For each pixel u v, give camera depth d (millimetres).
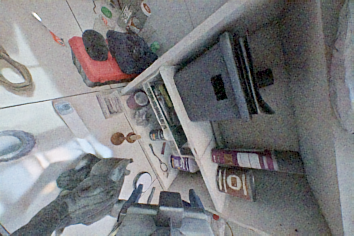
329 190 219
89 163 335
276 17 281
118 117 480
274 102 372
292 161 261
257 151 317
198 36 210
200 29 203
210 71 236
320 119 188
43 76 333
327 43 134
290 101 349
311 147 264
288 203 346
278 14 265
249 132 457
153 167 569
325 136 185
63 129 345
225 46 195
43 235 145
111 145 439
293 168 260
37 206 283
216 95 266
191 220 135
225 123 502
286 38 258
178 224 121
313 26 147
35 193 285
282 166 272
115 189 259
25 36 320
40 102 319
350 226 192
